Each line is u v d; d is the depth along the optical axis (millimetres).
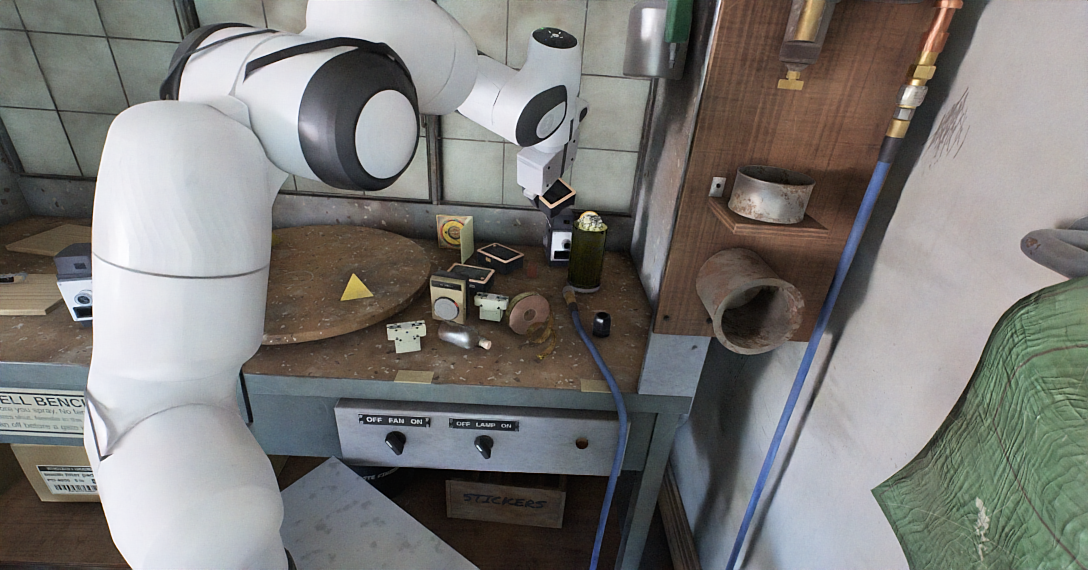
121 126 315
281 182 409
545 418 827
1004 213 509
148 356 347
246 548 369
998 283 511
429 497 1324
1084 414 304
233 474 374
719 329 618
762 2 536
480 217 1288
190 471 363
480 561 1179
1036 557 336
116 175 315
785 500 888
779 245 676
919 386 604
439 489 1349
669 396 824
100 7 1060
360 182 382
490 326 967
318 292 941
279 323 841
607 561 1202
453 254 1245
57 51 1100
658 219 1062
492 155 1221
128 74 1124
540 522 1263
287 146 369
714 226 662
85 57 1106
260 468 398
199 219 331
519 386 816
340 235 1182
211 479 363
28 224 1219
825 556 766
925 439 591
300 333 822
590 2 1064
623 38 1098
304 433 877
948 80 588
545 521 1260
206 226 334
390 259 1088
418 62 456
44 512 1208
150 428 394
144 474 361
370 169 379
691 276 698
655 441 888
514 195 1271
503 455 866
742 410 1080
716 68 567
